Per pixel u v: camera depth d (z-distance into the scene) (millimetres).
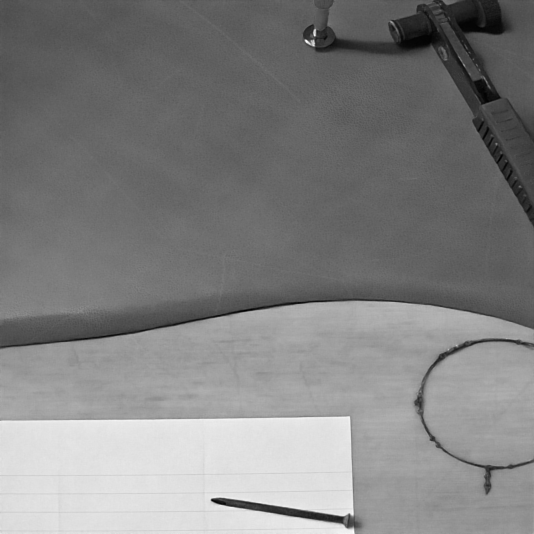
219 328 423
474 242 429
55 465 408
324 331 423
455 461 410
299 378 418
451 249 429
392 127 441
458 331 423
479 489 408
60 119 441
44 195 433
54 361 419
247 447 410
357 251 428
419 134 441
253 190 434
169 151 438
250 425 412
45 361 419
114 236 429
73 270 426
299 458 409
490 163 438
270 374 418
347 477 408
